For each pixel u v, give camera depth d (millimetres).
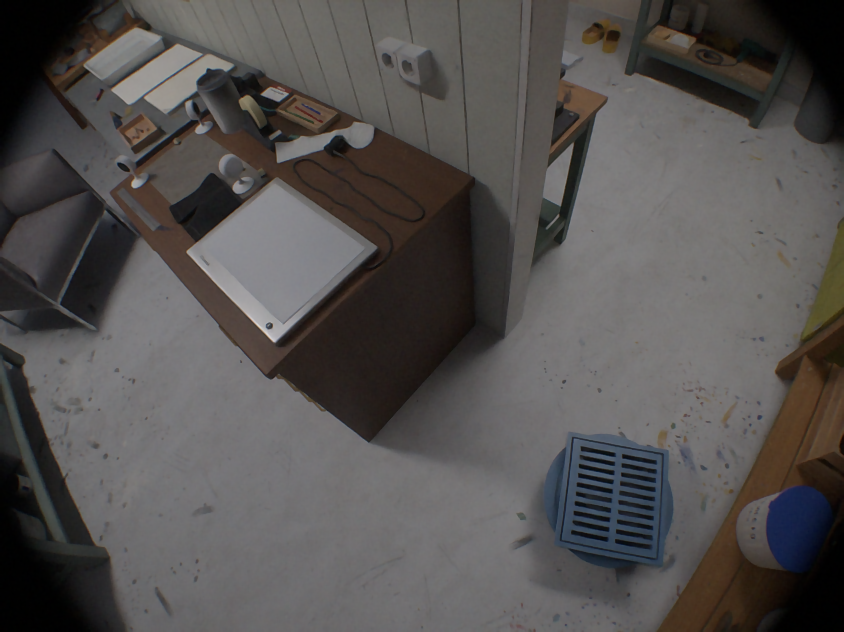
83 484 1648
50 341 2073
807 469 1129
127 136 1370
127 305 2106
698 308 1673
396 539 1416
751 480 1165
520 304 1597
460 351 1726
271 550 1444
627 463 1233
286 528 1477
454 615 1278
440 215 1000
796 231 1784
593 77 2506
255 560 1433
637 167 2089
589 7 2757
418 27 808
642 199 1984
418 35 826
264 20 1180
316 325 878
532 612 1252
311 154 1154
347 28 959
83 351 2002
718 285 1710
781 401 1441
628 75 2478
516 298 1502
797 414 1231
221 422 1713
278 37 1204
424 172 1057
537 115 829
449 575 1340
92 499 1610
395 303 1120
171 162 1246
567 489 1230
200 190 1119
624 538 1135
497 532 1385
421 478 1505
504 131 871
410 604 1310
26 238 1773
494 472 1482
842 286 1297
